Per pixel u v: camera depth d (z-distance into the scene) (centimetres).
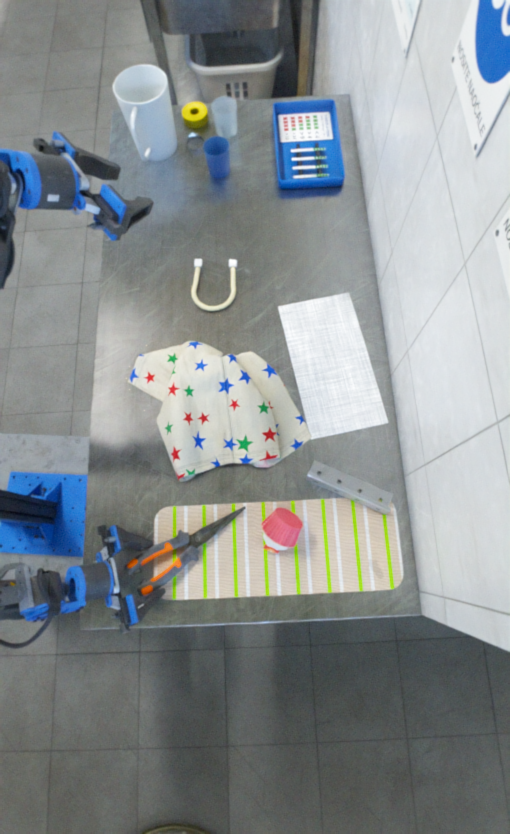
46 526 119.2
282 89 202.1
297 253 98.4
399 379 84.1
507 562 48.0
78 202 50.4
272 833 141.7
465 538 58.5
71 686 155.7
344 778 145.2
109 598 70.9
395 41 73.8
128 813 144.6
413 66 66.6
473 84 48.3
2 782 148.2
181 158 107.0
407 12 66.3
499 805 141.3
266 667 155.3
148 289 97.3
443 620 67.6
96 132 225.1
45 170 46.8
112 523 83.8
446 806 141.9
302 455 86.0
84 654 158.4
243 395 86.6
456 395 59.1
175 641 158.6
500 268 46.2
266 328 93.7
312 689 152.8
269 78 179.1
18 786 147.7
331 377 89.9
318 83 159.1
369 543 80.8
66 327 194.6
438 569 68.8
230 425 87.5
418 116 66.0
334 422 87.4
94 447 88.0
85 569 69.3
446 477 64.0
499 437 48.5
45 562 121.8
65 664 157.7
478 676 152.0
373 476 84.4
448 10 53.5
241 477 85.3
